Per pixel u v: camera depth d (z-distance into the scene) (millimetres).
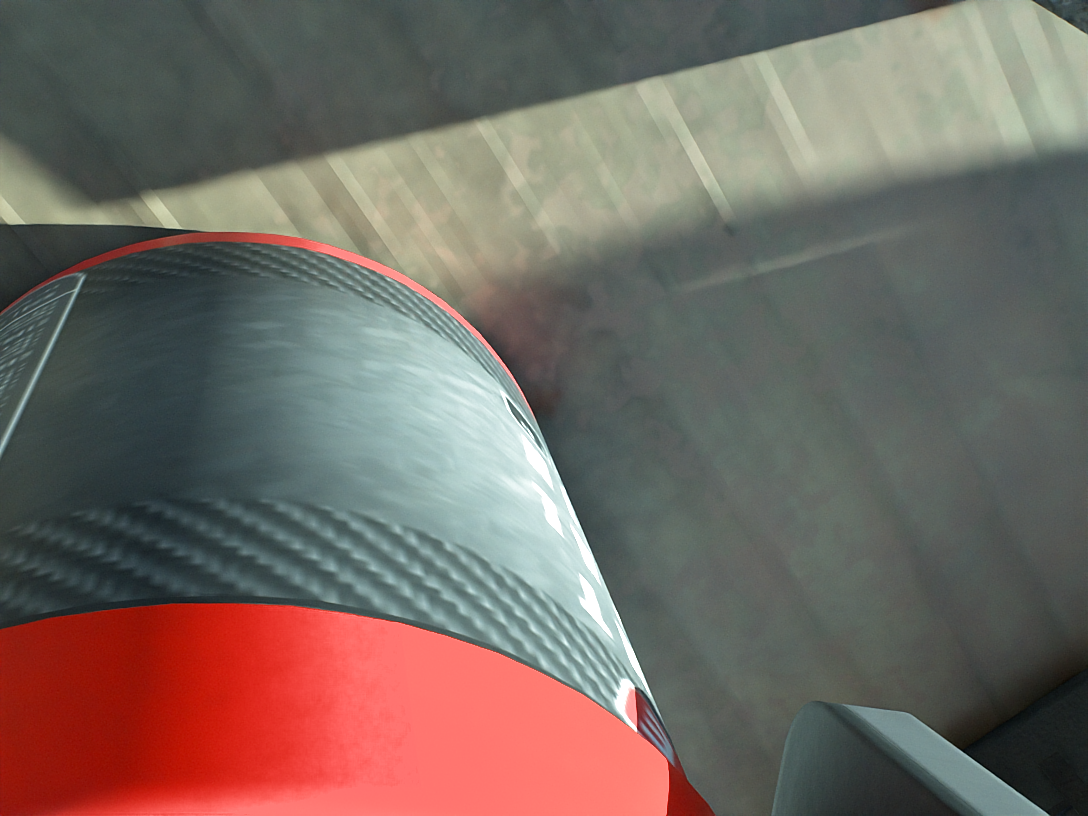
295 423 93
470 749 62
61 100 132
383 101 138
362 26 134
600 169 145
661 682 174
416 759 60
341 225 142
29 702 60
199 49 132
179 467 85
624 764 70
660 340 154
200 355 103
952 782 77
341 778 57
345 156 139
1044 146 153
